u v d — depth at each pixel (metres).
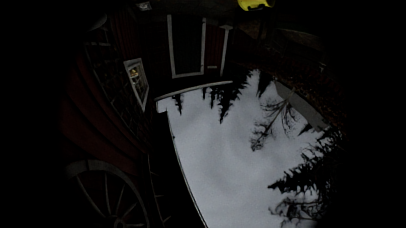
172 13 1.051
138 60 1.183
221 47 2.354
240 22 0.944
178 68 2.434
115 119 0.502
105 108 0.388
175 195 1.031
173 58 2.105
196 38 1.879
